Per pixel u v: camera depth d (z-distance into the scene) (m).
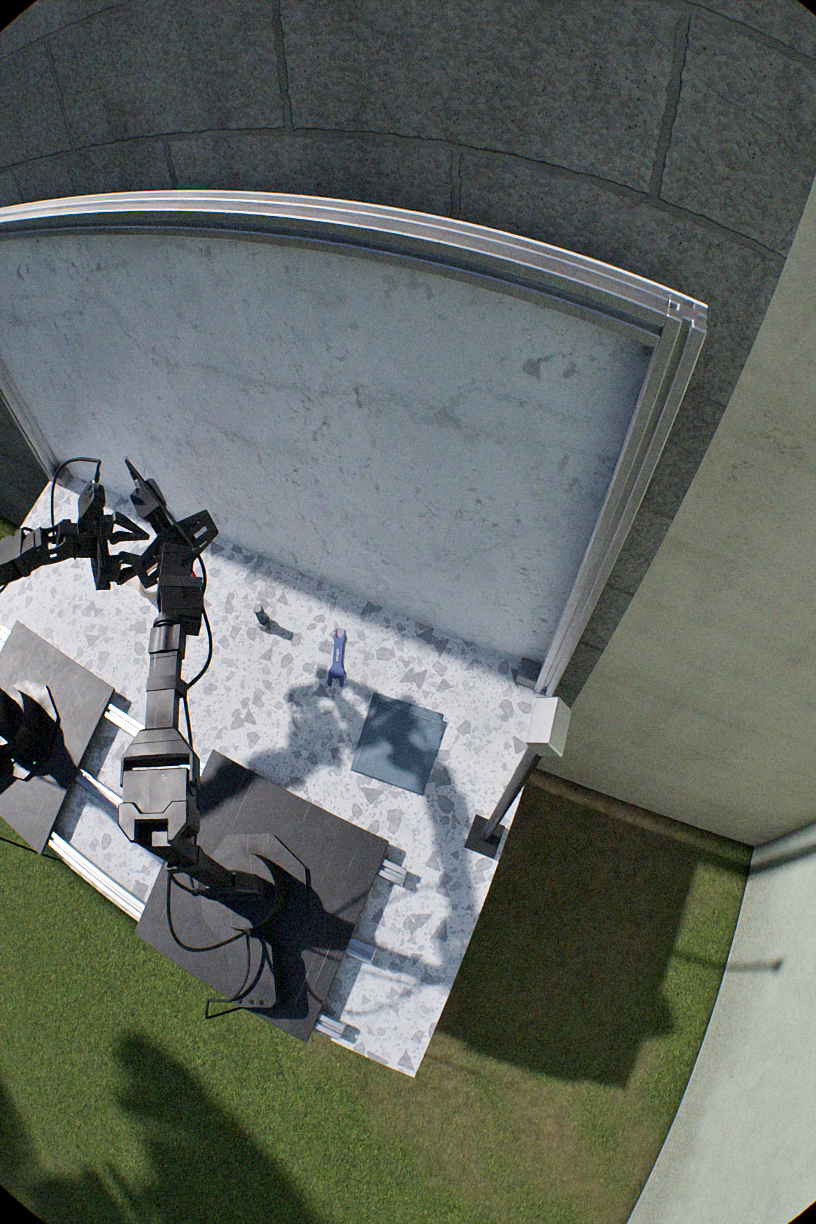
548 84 0.399
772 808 1.395
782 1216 0.599
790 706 0.996
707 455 0.669
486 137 0.470
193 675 1.205
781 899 1.371
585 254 0.537
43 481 1.688
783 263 0.430
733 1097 1.087
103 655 1.224
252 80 0.476
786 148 0.337
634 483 0.653
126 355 0.910
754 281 0.464
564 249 0.542
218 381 0.879
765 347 0.514
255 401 0.885
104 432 1.171
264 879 0.921
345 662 1.217
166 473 1.202
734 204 0.412
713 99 0.339
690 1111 1.251
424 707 1.176
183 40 0.436
